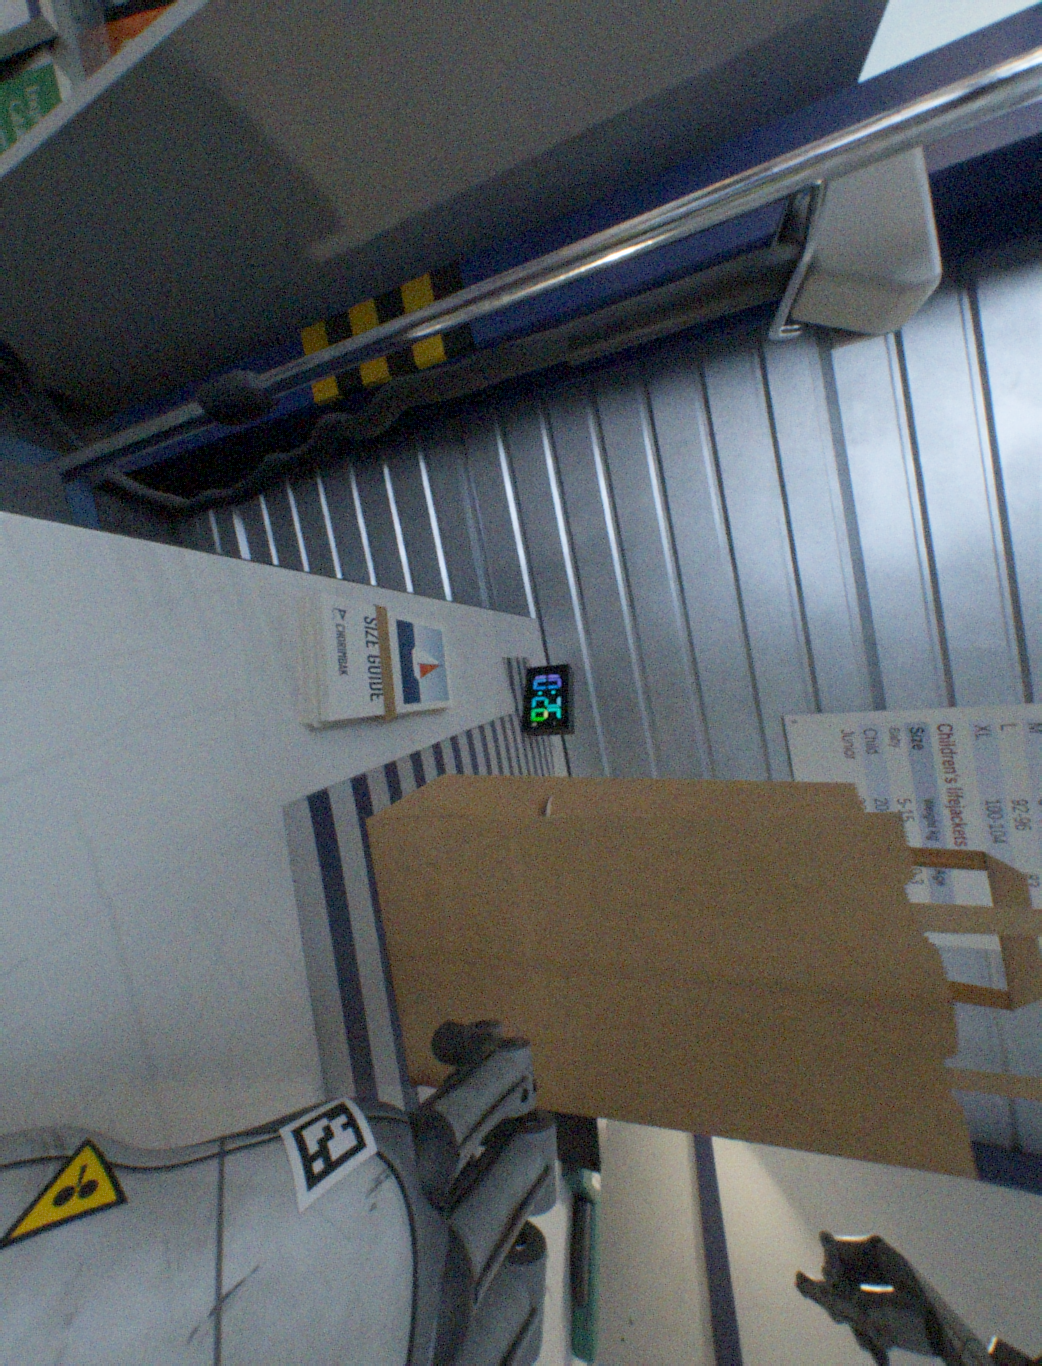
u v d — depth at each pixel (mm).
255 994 170
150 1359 58
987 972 610
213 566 184
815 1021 187
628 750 734
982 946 599
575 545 727
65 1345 57
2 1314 56
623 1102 211
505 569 770
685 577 677
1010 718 564
